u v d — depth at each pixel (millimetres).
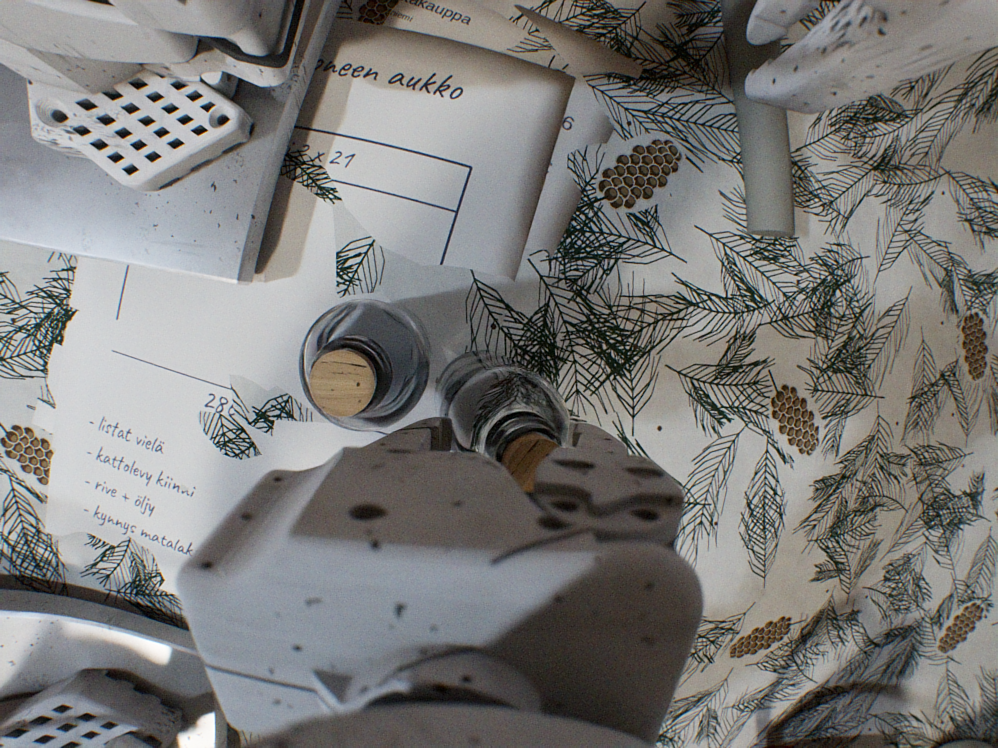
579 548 51
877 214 232
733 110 214
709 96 212
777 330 234
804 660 274
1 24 118
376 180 201
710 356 231
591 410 228
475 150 204
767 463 244
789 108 107
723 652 260
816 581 262
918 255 240
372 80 193
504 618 50
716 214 221
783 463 245
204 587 51
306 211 199
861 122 223
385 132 198
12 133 159
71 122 147
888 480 260
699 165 217
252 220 179
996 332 256
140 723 188
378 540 51
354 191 201
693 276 224
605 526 58
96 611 200
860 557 266
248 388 207
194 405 205
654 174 215
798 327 235
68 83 141
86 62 135
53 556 204
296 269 203
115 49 122
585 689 54
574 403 226
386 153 200
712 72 210
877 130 225
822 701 284
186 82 151
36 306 186
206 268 179
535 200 210
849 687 286
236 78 163
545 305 218
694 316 227
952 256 244
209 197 174
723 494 243
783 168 195
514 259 213
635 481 66
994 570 288
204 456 209
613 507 61
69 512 202
